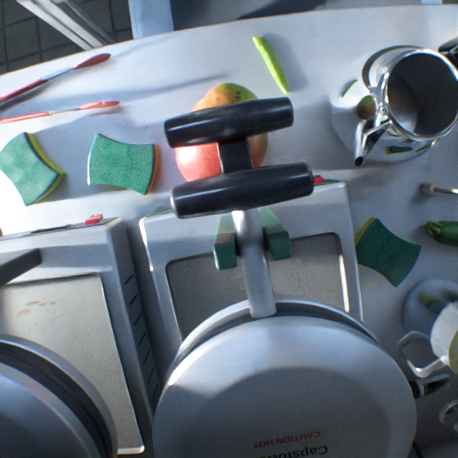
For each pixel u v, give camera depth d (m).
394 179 0.526
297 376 0.283
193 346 0.331
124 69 0.498
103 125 0.511
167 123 0.288
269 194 0.226
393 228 0.538
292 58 0.497
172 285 0.458
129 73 0.499
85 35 0.655
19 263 0.400
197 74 0.500
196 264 0.454
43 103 0.504
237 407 0.287
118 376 0.479
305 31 0.491
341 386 0.285
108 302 0.463
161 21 1.178
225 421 0.289
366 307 0.559
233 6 1.079
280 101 0.285
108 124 0.511
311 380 0.284
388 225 0.538
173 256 0.453
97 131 0.512
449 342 0.428
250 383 0.284
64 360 0.364
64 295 0.460
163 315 0.466
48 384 0.324
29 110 0.506
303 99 0.507
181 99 0.506
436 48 0.494
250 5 1.079
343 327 0.299
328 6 1.080
